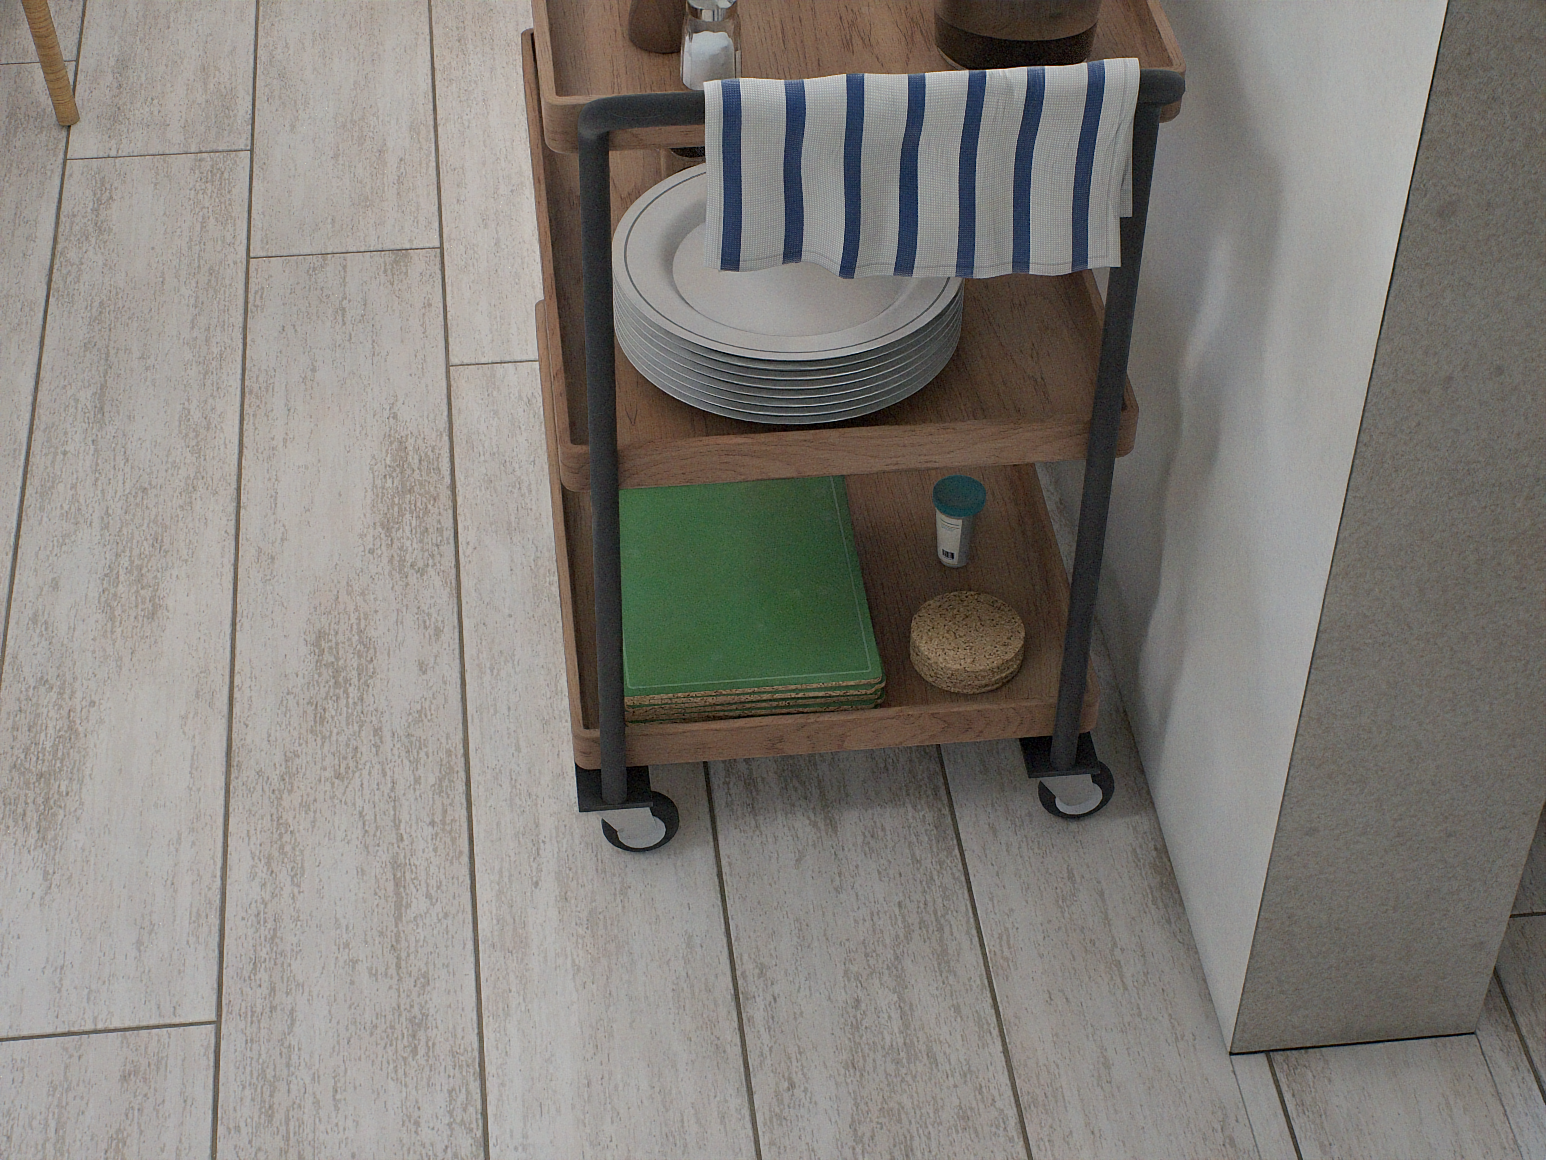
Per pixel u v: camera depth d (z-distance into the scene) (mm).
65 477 2653
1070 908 2275
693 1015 2186
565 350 2135
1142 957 2238
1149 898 2285
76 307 2852
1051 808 2328
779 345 2013
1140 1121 2118
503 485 2656
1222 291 2034
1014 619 2310
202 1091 2123
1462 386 1722
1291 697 1925
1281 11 1840
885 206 1767
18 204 2986
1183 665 2227
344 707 2431
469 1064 2146
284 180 3028
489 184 3030
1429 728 1935
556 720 2424
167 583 2545
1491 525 1807
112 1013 2177
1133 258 1915
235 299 2867
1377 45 1650
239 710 2426
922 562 2405
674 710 2228
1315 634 1858
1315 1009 2140
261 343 2813
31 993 2190
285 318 2845
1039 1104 2128
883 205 1766
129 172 3034
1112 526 2451
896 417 2083
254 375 2774
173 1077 2132
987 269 1807
